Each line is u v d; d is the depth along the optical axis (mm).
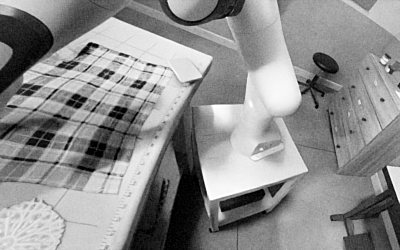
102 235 115
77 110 164
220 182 461
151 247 349
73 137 142
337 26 2134
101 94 218
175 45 481
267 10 293
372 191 1780
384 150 1563
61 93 147
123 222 149
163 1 131
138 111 281
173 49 466
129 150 222
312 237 1095
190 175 847
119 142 213
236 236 798
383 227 1507
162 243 388
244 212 790
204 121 553
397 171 1017
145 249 330
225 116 633
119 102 249
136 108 280
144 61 355
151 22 1228
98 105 204
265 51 349
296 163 712
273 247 888
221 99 1401
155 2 1202
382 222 1547
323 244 1097
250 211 817
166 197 515
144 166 234
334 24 2108
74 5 71
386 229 1503
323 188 1475
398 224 1209
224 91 1477
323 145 1846
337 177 1656
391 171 985
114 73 264
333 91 2715
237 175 517
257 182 549
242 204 785
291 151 738
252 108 493
